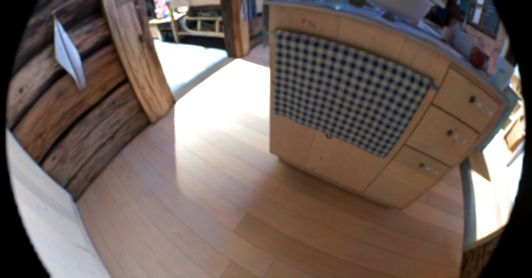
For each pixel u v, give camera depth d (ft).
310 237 2.669
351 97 1.668
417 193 2.047
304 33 1.677
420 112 1.433
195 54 7.919
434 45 0.977
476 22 2.326
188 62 7.319
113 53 2.928
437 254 1.853
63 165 2.295
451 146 1.336
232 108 4.996
